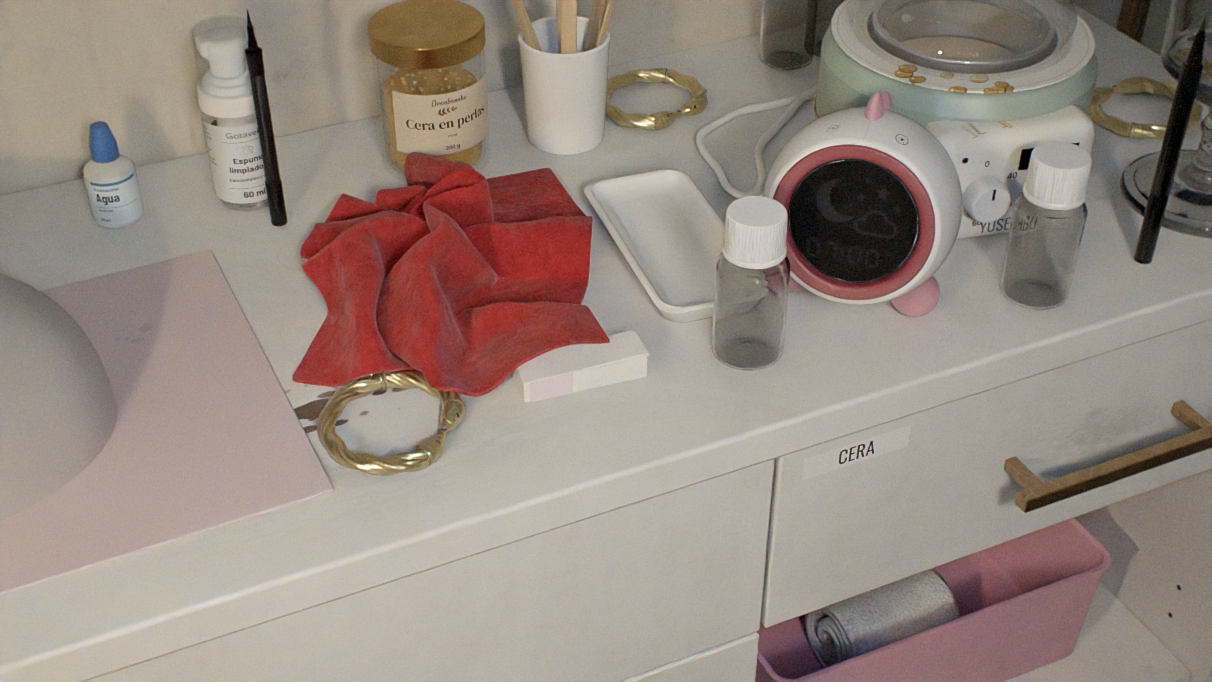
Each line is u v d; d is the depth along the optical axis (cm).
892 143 81.9
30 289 78.6
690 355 86.0
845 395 83.2
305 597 73.5
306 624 76.3
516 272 91.7
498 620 82.2
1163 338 93.7
